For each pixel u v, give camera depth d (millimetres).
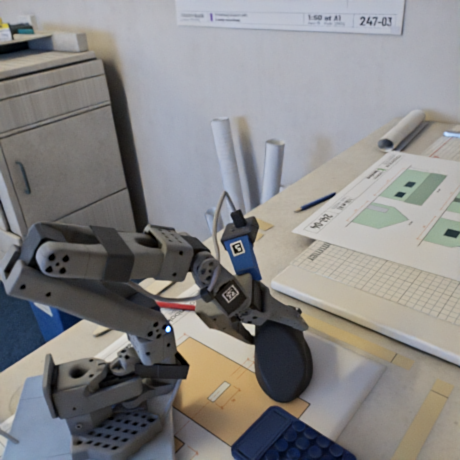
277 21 1475
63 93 1875
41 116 1829
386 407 496
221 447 469
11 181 1804
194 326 630
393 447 456
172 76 1882
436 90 1261
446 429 468
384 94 1357
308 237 808
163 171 2173
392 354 560
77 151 1989
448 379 522
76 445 450
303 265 699
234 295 458
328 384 528
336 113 1480
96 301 390
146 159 2219
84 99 1952
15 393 553
